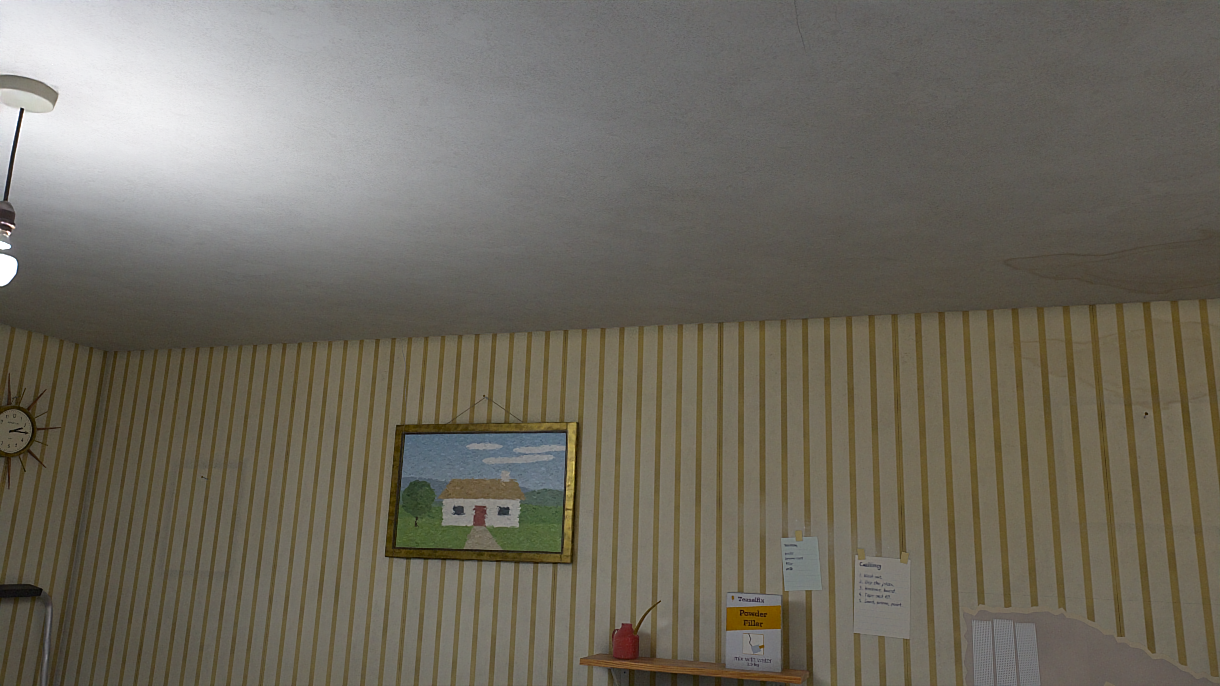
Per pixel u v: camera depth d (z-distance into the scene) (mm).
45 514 3423
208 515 3387
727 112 1563
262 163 1839
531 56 1409
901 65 1401
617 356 3022
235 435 3428
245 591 3268
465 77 1478
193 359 3566
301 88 1534
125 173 1915
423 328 3150
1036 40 1327
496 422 3107
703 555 2794
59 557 3470
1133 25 1285
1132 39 1319
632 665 2610
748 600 2602
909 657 2558
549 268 2444
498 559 2975
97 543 3515
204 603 3310
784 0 1249
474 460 3090
